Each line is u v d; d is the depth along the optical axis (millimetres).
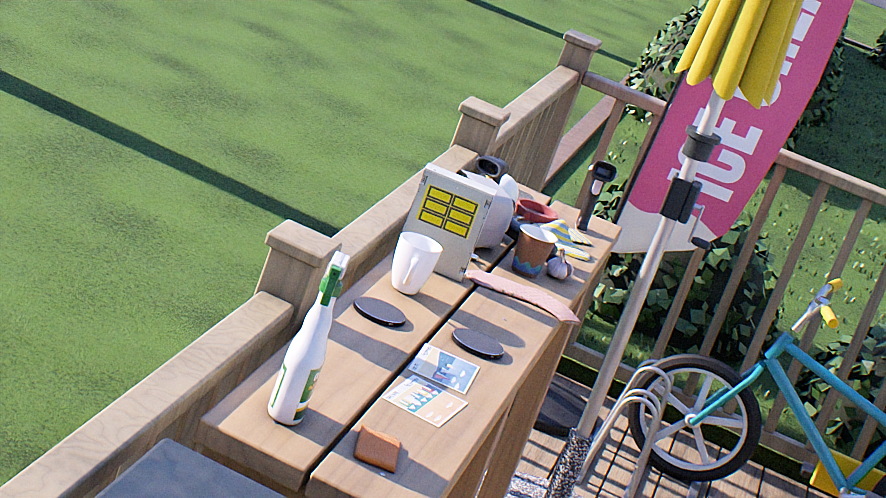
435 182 3628
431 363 3183
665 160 5575
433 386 3087
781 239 8459
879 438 5999
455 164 4346
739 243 6611
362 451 2743
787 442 5772
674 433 5901
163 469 2424
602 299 6631
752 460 5888
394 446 2796
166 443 2497
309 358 2740
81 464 2387
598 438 5299
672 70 9899
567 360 6072
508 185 4168
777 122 5530
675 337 6513
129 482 2361
